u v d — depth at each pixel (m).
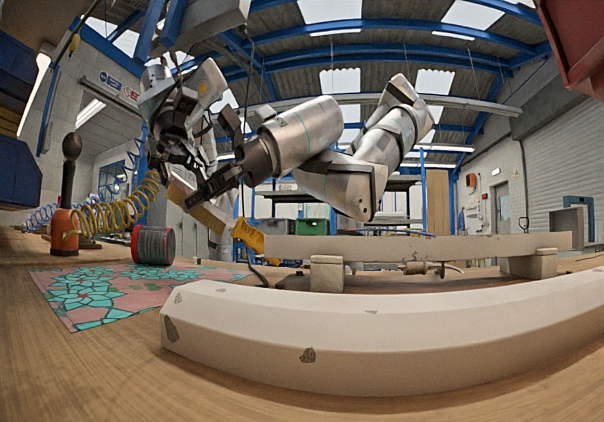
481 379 0.087
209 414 0.080
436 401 0.086
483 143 5.489
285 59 4.510
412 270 0.407
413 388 0.095
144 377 0.090
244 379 0.112
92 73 1.459
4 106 0.186
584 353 0.058
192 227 2.817
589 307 0.068
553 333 0.076
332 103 0.456
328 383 0.104
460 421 0.068
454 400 0.082
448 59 4.013
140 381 0.086
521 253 0.210
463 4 2.372
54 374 0.054
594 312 0.064
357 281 0.315
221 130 6.731
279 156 0.396
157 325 0.157
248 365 0.114
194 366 0.115
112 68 1.716
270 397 0.100
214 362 0.118
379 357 0.100
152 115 0.388
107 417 0.054
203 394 0.093
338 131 0.471
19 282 0.113
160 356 0.115
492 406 0.068
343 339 0.110
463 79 4.396
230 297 0.142
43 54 0.302
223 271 0.443
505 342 0.085
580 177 1.899
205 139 0.918
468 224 6.701
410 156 7.494
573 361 0.060
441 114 5.514
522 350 0.081
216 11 0.453
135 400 0.071
